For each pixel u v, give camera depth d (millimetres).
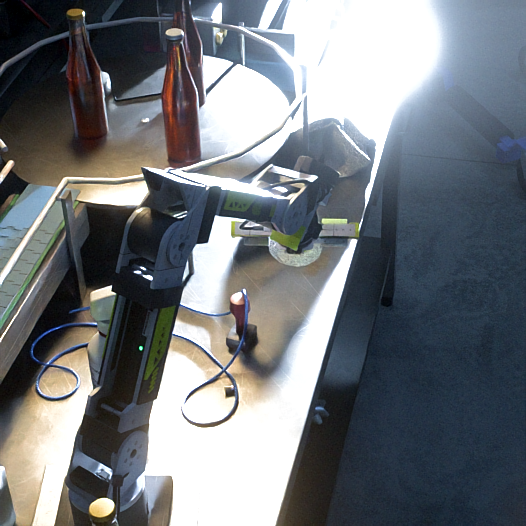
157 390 1398
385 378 2934
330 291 1872
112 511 1230
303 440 1638
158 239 1316
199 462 1587
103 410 1418
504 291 3196
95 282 1905
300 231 1578
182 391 1697
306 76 2337
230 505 1525
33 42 2592
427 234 3413
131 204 1857
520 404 2850
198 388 1700
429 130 3874
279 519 1512
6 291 1684
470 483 2653
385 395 2886
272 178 1589
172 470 1552
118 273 1350
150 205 1368
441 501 2614
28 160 1967
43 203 1860
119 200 1866
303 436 1634
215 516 1511
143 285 1332
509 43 4352
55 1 2758
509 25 4469
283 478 1560
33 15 2700
